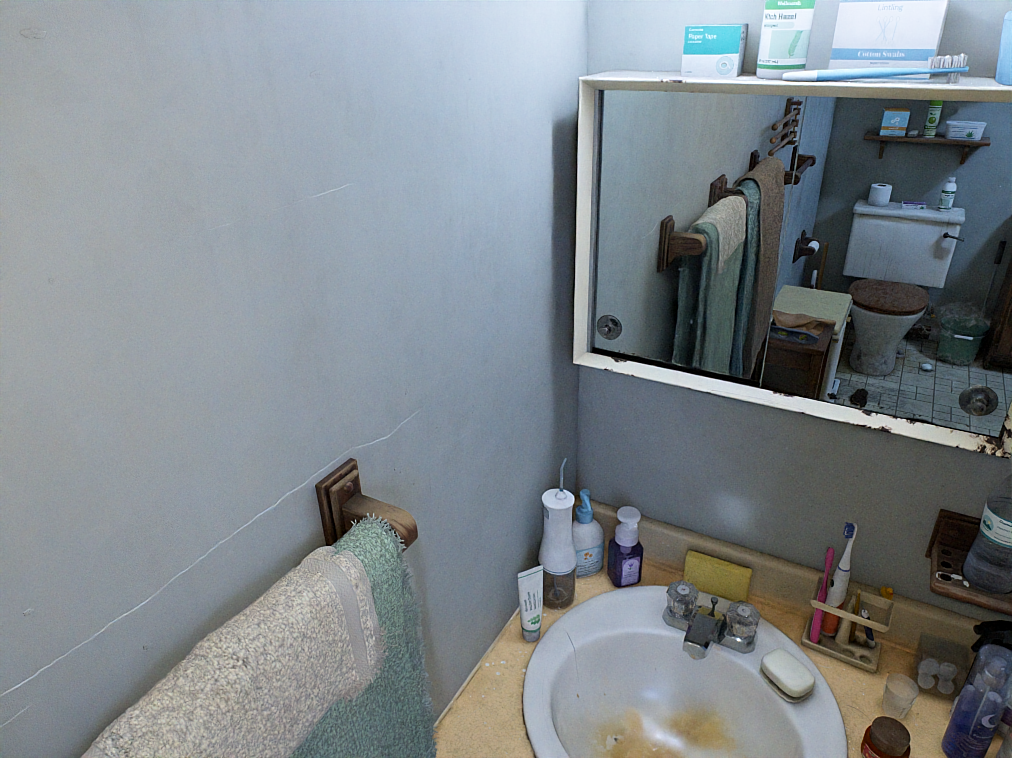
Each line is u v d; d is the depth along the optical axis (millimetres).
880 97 810
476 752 1039
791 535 1226
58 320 461
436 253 822
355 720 690
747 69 959
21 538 470
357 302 717
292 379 660
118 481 524
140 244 500
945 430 926
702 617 1166
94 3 440
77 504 499
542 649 1186
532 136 963
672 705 1227
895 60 826
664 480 1310
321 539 747
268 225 596
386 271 748
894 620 1172
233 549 639
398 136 719
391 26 676
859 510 1145
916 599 1161
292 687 586
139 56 471
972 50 834
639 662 1239
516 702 1112
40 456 469
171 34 487
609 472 1366
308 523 723
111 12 450
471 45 796
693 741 1187
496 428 1054
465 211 856
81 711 537
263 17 549
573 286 1196
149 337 521
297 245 630
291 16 572
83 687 535
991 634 1009
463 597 1077
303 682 597
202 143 526
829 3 884
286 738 590
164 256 518
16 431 453
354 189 679
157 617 581
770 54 857
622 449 1328
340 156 653
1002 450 894
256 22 544
